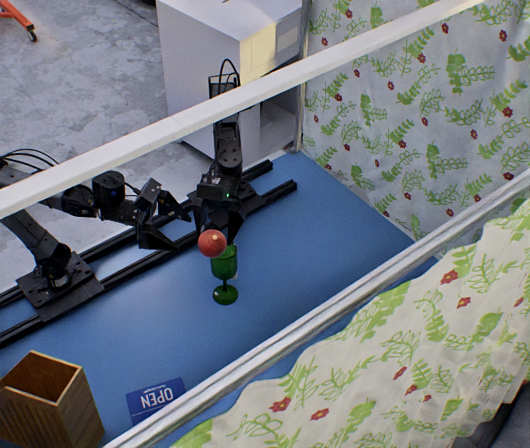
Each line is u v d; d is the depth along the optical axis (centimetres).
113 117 397.7
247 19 309.8
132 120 396.0
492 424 215.1
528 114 158.0
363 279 79.2
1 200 85.0
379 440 112.2
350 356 82.6
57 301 187.4
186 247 206.2
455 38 163.8
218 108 99.4
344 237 211.7
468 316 102.9
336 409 89.3
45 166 366.1
